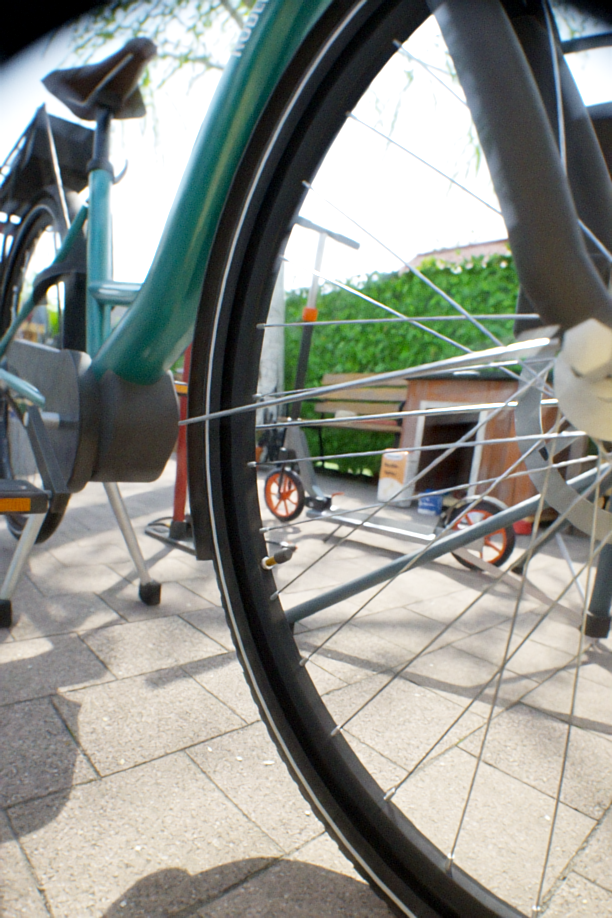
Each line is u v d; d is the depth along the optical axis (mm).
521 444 297
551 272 170
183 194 431
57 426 623
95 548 1141
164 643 698
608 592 828
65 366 600
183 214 436
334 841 342
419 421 2703
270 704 380
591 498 937
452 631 883
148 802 393
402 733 546
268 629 398
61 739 454
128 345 526
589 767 508
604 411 194
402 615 937
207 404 427
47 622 709
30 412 594
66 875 307
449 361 213
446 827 406
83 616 750
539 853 381
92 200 666
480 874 356
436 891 285
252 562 413
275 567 1166
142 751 457
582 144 264
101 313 663
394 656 749
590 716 622
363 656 736
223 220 412
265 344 4015
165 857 340
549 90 271
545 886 346
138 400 571
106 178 674
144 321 497
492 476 2423
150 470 629
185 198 430
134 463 605
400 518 2226
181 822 377
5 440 1179
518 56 176
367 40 300
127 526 790
